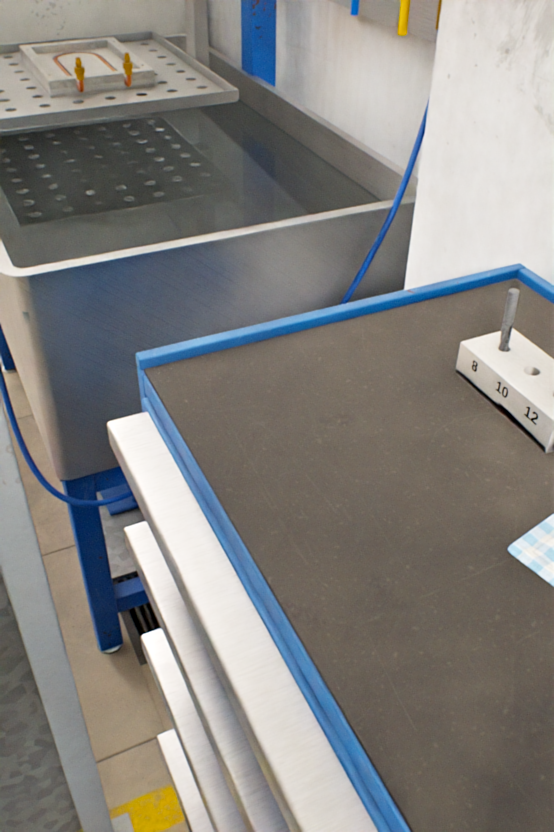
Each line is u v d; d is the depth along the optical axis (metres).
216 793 0.678
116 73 1.452
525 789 0.370
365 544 0.491
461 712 0.401
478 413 0.598
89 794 1.043
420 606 0.454
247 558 0.487
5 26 1.793
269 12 1.586
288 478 0.538
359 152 1.319
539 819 0.359
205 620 0.478
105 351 1.079
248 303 1.137
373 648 0.431
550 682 0.416
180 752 0.913
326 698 0.414
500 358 0.604
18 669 0.858
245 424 0.583
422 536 0.497
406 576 0.471
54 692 0.886
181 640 0.612
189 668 0.592
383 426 0.584
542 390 0.572
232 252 1.076
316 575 0.471
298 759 0.409
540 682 0.416
